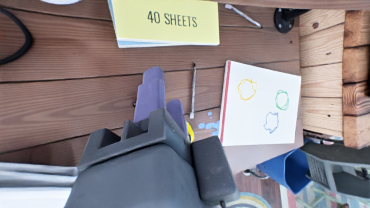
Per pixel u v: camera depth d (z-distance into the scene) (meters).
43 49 0.223
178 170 0.064
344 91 0.454
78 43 0.237
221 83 0.351
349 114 0.454
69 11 0.232
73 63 0.236
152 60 0.284
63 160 0.239
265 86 0.398
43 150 0.229
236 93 0.360
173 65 0.301
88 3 0.240
